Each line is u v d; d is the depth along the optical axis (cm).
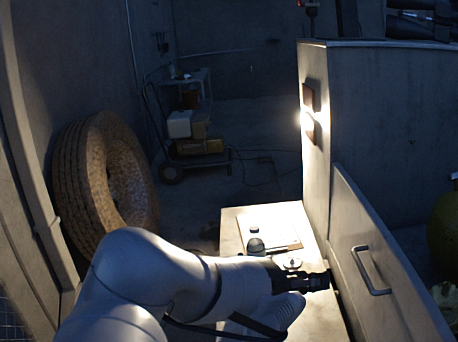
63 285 164.3
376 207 111.6
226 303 30.1
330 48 91.9
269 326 32.9
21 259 135.1
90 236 167.9
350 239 89.4
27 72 151.7
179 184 333.6
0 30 113.2
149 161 391.3
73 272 166.1
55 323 152.1
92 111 238.8
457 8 782.2
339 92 96.9
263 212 155.5
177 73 520.7
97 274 22.5
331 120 100.3
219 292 28.8
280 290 37.9
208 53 655.4
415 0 100.1
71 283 163.2
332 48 91.8
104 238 23.8
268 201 281.9
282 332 32.8
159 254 23.4
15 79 126.7
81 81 220.6
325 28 630.9
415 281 51.0
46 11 167.0
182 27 639.2
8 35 118.4
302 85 129.5
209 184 326.0
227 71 672.9
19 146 133.7
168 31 571.6
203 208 283.6
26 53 149.6
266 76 674.9
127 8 325.4
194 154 347.7
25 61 149.1
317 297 101.4
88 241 170.3
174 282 23.4
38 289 144.2
